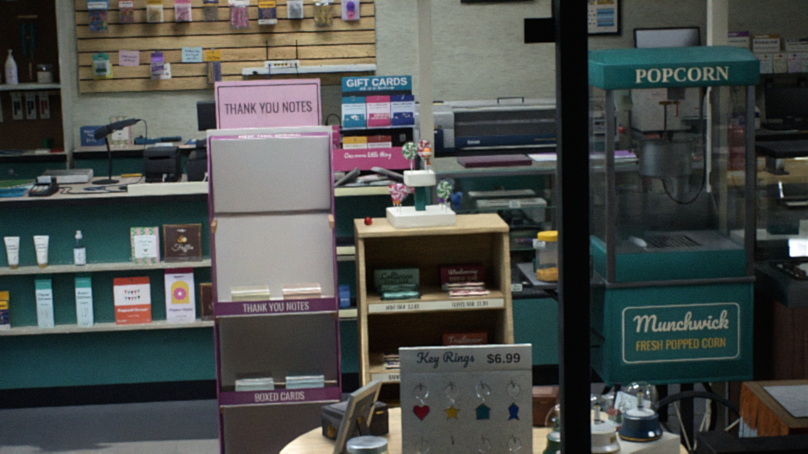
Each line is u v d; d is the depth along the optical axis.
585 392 1.749
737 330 5.027
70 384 6.671
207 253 6.630
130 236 6.593
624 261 4.964
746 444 1.366
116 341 6.658
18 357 6.635
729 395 5.203
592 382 6.819
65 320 6.627
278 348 5.321
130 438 6.179
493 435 3.062
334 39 8.713
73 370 6.663
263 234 5.256
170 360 6.689
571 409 1.751
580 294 1.731
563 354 1.742
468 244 5.308
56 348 6.642
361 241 5.014
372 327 5.326
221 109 5.184
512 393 3.049
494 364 3.039
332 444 3.451
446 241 5.300
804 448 1.350
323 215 5.262
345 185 6.293
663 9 8.856
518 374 3.043
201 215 6.603
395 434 3.514
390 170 6.669
